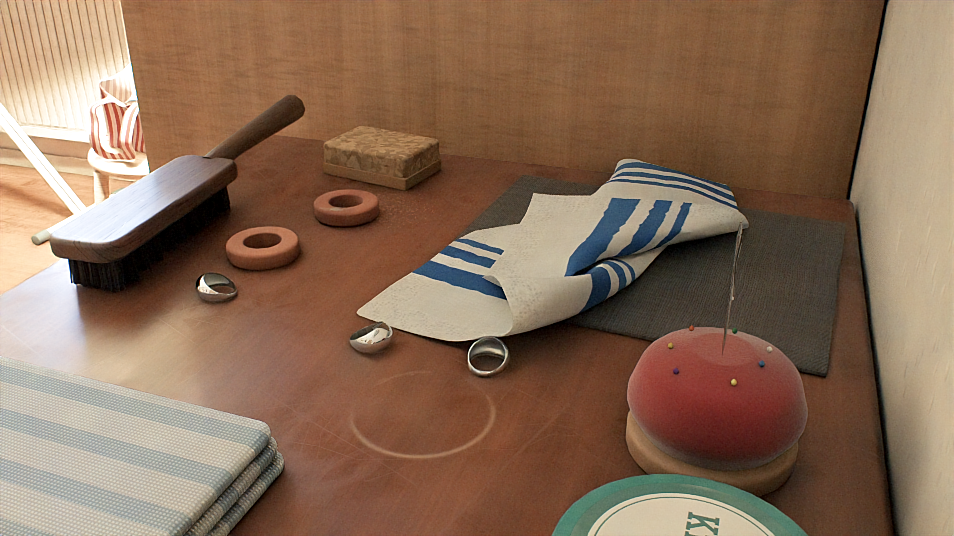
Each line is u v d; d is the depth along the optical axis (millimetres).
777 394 326
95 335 442
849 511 329
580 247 480
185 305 470
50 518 296
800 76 629
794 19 614
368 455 359
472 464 354
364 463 355
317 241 541
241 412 385
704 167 679
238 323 453
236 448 329
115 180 2977
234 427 341
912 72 451
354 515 328
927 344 327
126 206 508
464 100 718
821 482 344
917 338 346
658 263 509
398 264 513
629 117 681
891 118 501
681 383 331
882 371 412
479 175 642
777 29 621
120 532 290
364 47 726
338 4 718
